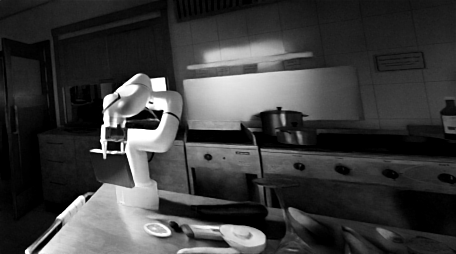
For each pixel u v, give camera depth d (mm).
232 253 555
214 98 2264
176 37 2455
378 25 1705
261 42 2072
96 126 2883
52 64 3362
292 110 1957
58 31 3230
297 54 1931
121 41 2759
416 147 1262
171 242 675
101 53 2902
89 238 721
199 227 706
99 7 2957
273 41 2027
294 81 1950
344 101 1795
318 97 1872
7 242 2202
